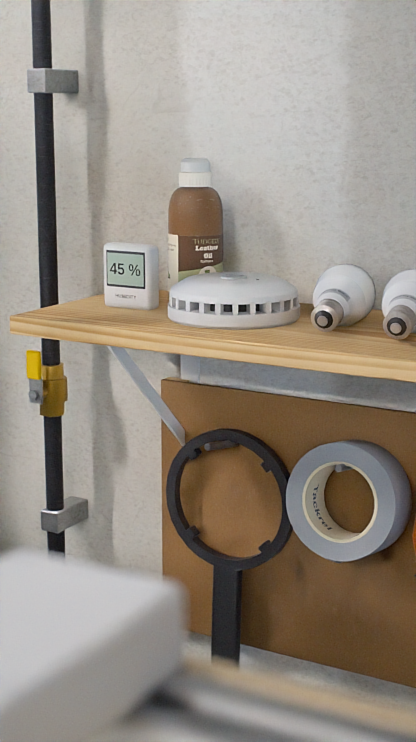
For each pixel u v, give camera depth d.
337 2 1.172
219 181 1.275
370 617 1.264
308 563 1.290
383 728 0.184
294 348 1.021
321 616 1.294
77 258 1.389
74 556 1.478
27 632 0.181
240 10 1.225
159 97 1.293
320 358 1.010
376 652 1.269
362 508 1.244
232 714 0.191
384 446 1.218
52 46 1.350
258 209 1.259
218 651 1.334
